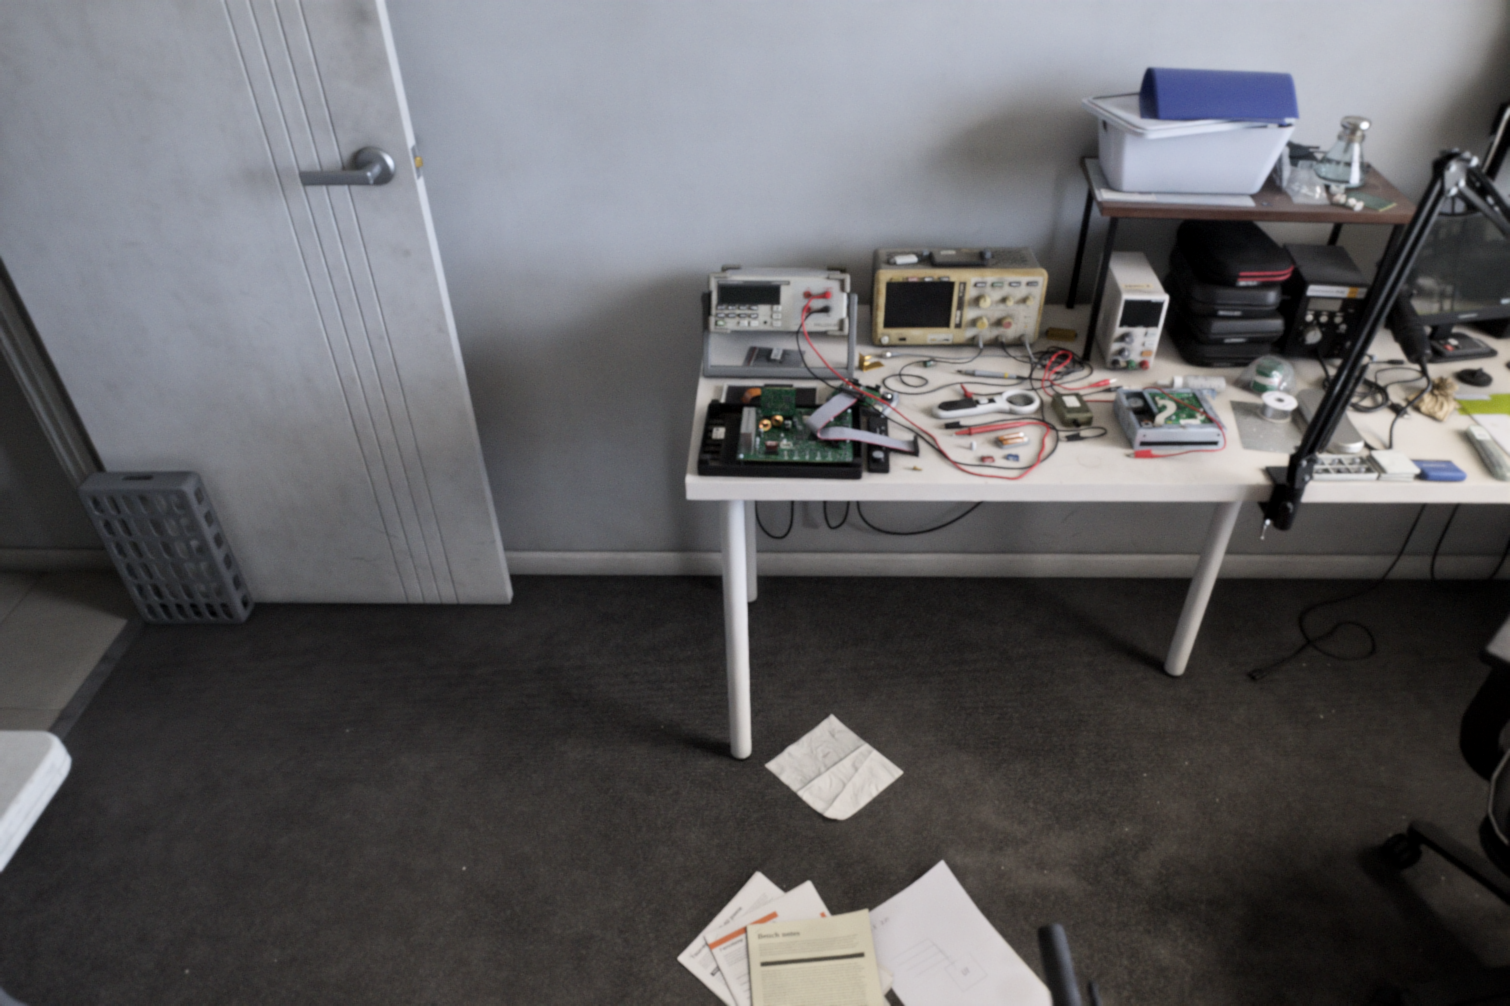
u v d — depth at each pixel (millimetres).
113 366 2061
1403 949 1742
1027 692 2208
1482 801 1974
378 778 2050
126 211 1861
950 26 1759
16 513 2466
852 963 1723
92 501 2329
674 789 2020
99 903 1841
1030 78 1808
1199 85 1635
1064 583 2482
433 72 1824
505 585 2401
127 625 2401
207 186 1829
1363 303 1767
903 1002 1680
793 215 1970
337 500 2257
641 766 2066
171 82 1721
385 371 2054
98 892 1858
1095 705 2177
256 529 2313
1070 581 2487
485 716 2174
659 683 2242
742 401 1752
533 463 2342
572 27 1773
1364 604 2410
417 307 1966
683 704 2194
